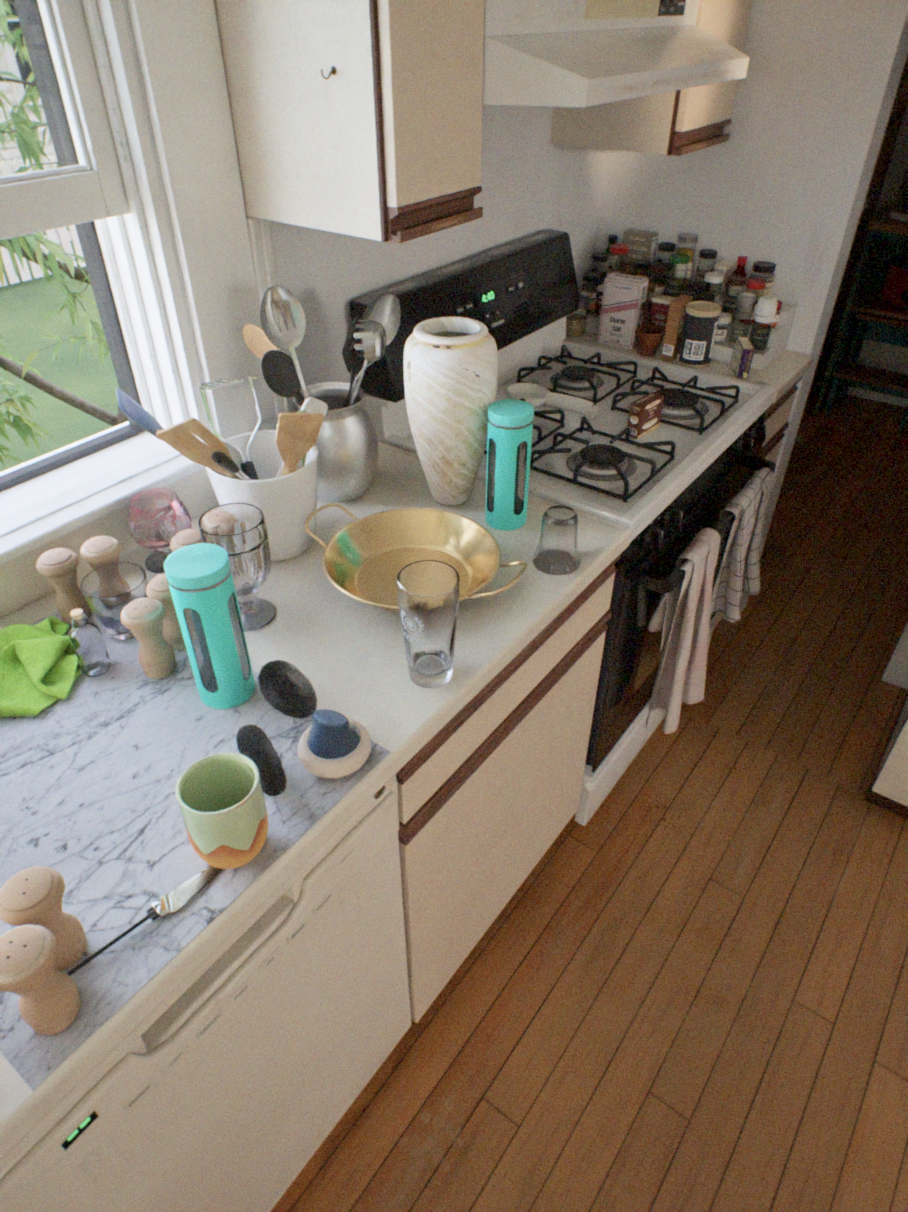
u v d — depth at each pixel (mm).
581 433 1712
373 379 1591
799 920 1772
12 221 1053
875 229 3333
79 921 765
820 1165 1400
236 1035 952
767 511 2379
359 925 1123
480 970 1683
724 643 2535
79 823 887
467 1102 1482
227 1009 883
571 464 1591
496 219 1836
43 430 3036
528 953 1713
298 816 894
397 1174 1391
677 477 1510
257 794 795
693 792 2058
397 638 1144
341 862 975
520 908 1798
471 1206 1354
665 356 2016
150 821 889
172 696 1049
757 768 2123
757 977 1669
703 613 1694
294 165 1162
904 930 1752
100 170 1121
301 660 1106
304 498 1246
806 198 1890
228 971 879
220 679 996
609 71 1174
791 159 1869
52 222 1095
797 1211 1347
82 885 825
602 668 1620
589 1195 1366
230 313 1312
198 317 1265
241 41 1109
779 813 2005
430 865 1247
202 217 1206
